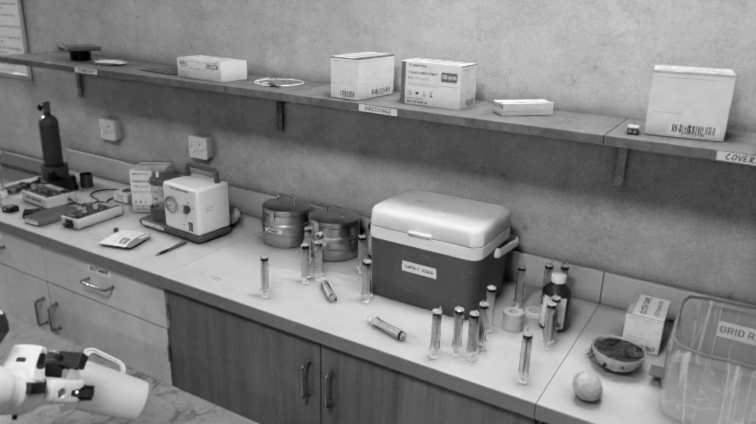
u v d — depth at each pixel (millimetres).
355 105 1858
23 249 2433
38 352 1260
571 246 1935
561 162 1883
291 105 2340
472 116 1701
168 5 2522
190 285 1956
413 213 1813
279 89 2052
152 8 2571
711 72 1470
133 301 2157
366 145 2218
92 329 2332
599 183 1843
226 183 2301
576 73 1796
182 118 2647
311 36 2216
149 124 2761
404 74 1844
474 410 1555
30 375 1236
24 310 2550
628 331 1663
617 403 1449
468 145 2021
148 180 2519
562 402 1446
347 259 2167
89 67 2439
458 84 1761
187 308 2019
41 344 1990
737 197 1670
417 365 1583
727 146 1441
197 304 1989
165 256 2157
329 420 1822
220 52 2448
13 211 2518
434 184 2121
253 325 1882
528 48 1846
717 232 1716
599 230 1878
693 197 1724
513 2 1833
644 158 1762
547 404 1438
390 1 2029
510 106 1713
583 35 1760
